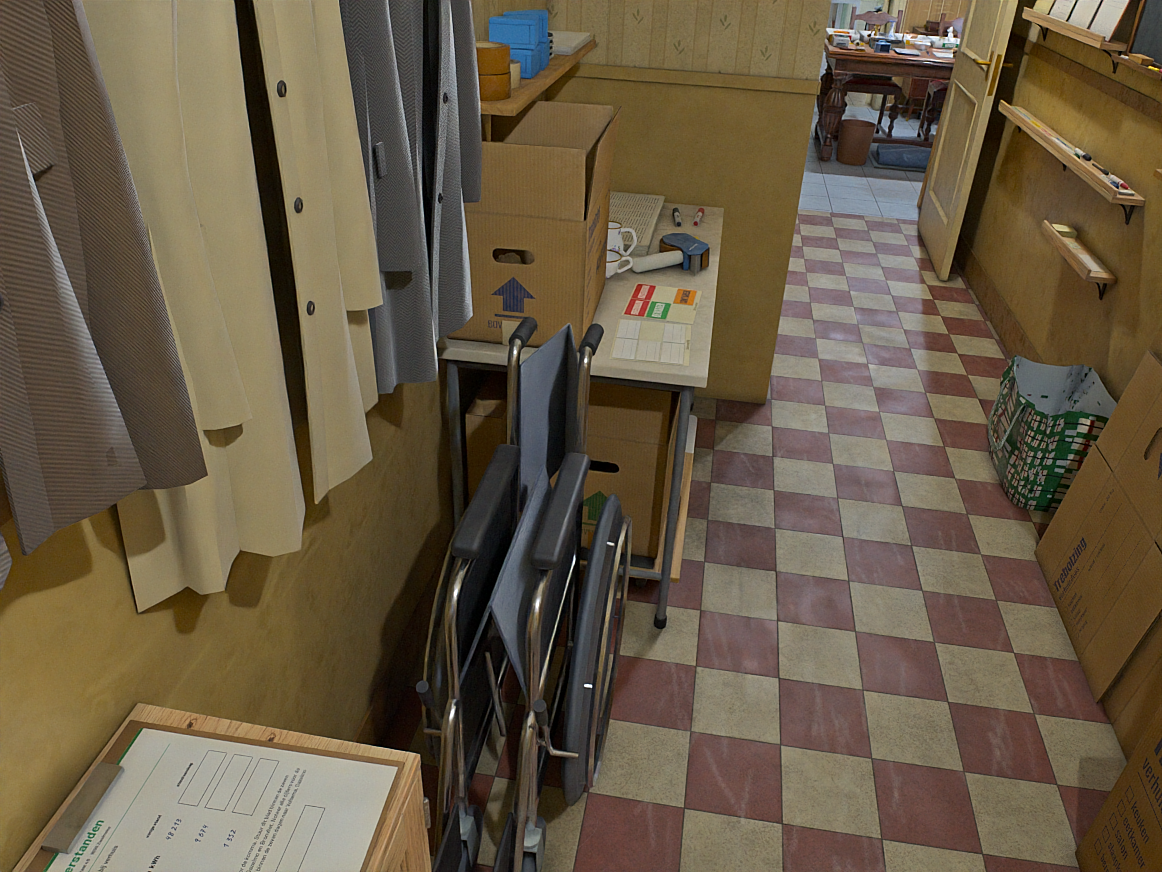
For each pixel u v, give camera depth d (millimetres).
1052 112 3496
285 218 1164
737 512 2659
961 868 1681
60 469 666
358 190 1109
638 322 2026
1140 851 1474
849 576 2423
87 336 659
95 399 674
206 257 824
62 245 666
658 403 2018
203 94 790
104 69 705
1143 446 2094
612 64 2718
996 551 2541
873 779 1854
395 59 1207
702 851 1698
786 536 2567
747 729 1959
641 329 1996
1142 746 1518
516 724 1947
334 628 1566
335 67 1031
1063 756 1917
